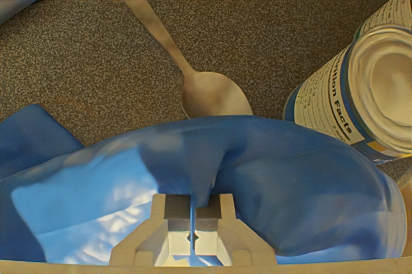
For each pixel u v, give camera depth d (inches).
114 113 11.42
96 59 11.62
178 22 12.29
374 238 6.13
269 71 12.52
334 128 9.51
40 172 7.78
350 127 8.92
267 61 12.57
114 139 7.18
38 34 11.44
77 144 10.52
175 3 12.39
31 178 7.81
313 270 4.60
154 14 12.11
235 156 6.88
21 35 11.34
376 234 6.12
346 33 13.33
